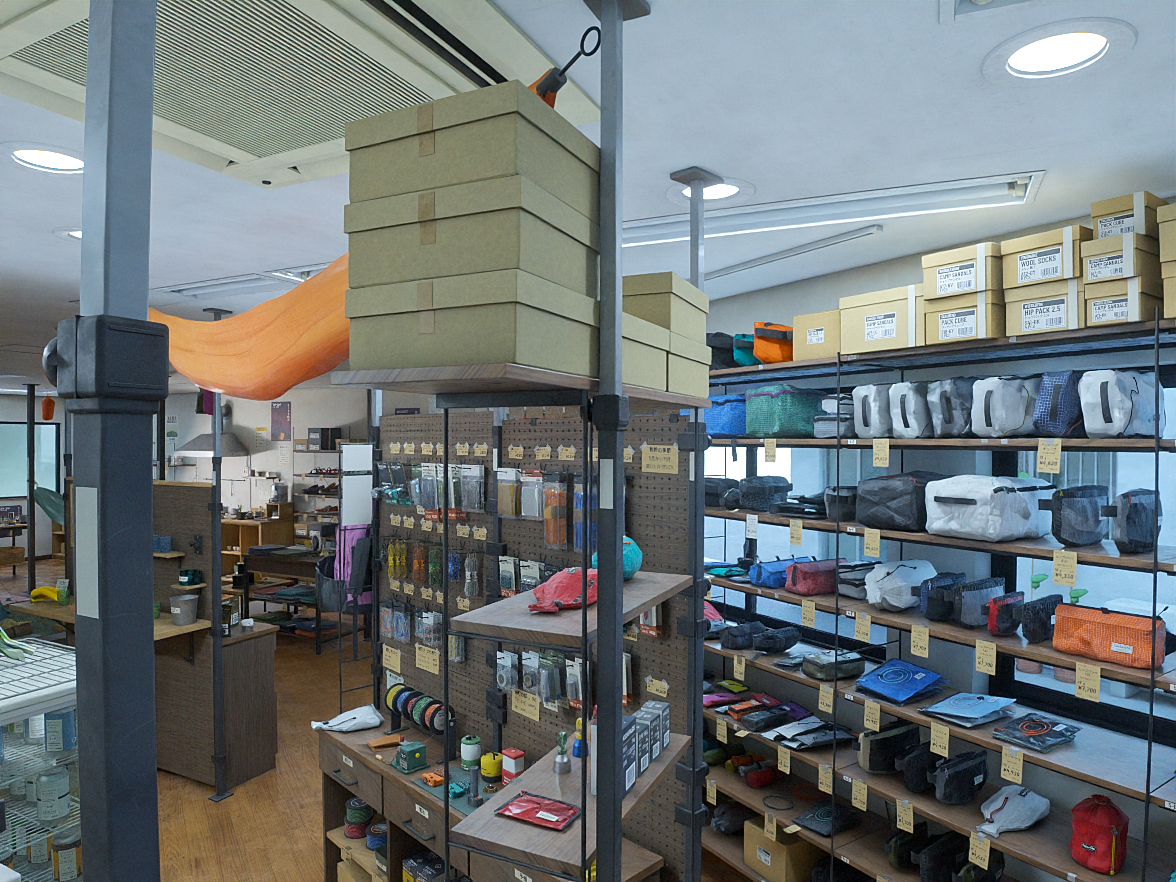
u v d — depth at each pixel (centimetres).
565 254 98.3
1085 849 180.1
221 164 164.2
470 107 88.9
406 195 93.3
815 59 125.4
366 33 110.0
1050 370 220.5
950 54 122.4
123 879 39.1
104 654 38.6
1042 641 195.9
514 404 106.9
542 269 92.4
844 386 291.9
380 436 293.7
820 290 292.2
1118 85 130.9
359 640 676.0
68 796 164.6
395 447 285.2
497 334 88.0
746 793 280.6
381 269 95.4
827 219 220.3
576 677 204.1
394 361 95.0
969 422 209.2
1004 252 190.9
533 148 90.2
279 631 654.5
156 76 122.6
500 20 112.3
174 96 129.5
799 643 295.7
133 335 39.3
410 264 93.5
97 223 39.0
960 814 209.3
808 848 265.9
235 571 912.8
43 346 511.5
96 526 38.7
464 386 97.4
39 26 105.3
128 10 39.3
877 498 227.8
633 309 139.6
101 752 38.7
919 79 131.5
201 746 375.5
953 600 209.6
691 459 182.2
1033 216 210.8
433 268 92.0
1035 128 150.9
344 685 550.4
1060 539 185.8
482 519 245.4
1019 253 187.7
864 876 255.1
